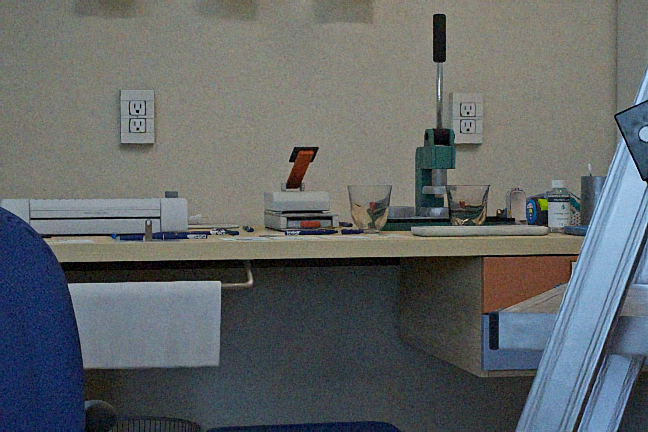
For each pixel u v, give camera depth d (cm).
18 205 269.0
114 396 316.1
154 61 315.4
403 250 256.1
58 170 312.0
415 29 327.3
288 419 324.3
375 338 327.8
